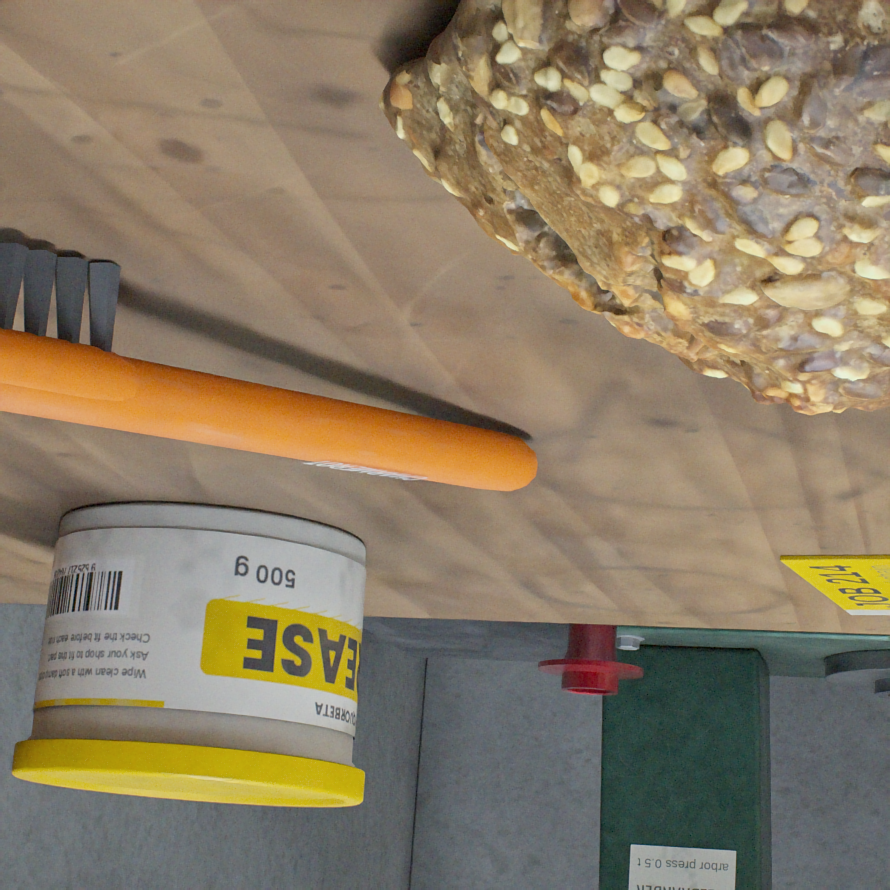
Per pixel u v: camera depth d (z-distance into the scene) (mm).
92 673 552
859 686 1260
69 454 511
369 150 298
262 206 324
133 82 280
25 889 980
